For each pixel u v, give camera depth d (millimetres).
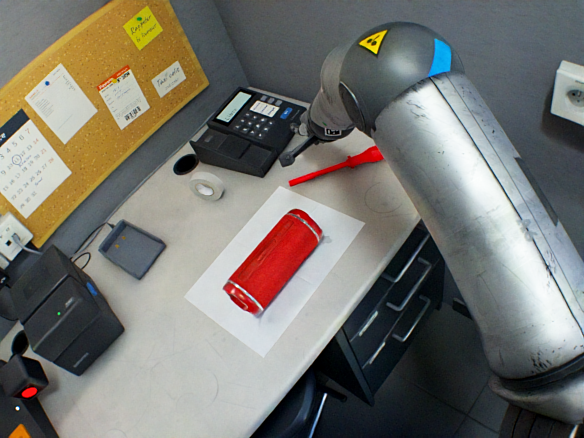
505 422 238
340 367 986
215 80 1068
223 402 617
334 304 670
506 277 204
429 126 230
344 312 659
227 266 775
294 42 888
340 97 293
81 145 845
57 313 636
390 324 952
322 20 777
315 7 759
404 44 236
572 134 569
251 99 979
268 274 658
